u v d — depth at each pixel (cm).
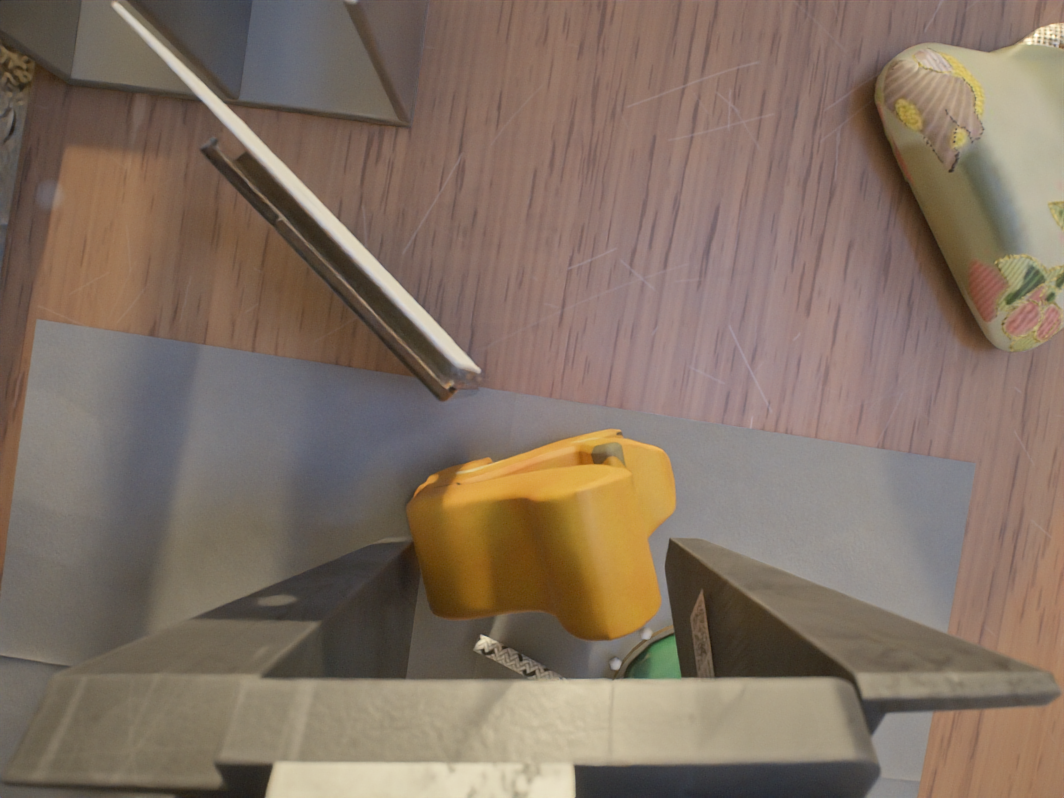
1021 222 17.1
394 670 13.5
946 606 19.5
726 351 19.2
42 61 16.9
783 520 19.3
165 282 18.6
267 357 18.7
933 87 17.3
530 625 19.1
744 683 6.3
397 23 15.4
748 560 13.4
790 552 19.3
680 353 19.1
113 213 18.5
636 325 19.1
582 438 18.3
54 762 6.1
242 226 18.6
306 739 5.9
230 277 18.6
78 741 6.3
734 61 19.0
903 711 6.9
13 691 18.6
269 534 18.8
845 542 19.4
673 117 19.0
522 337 19.0
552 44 18.8
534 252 18.9
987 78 17.5
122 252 18.5
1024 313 17.6
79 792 18.7
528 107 18.8
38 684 18.6
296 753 5.8
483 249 18.9
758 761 5.8
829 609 9.6
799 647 8.4
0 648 18.6
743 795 6.2
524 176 18.9
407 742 5.9
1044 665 19.7
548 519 11.3
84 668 7.0
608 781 6.0
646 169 19.0
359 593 10.7
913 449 19.4
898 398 19.4
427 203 18.8
